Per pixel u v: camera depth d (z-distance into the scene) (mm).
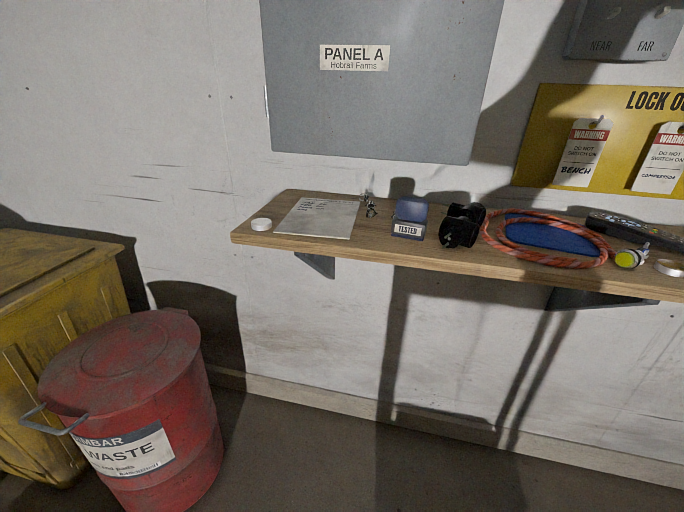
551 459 1107
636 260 498
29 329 789
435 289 908
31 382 813
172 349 795
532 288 841
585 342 883
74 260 911
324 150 665
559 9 574
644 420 964
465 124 585
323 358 1148
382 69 572
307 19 562
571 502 998
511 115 667
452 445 1145
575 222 695
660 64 579
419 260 542
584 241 600
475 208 625
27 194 1086
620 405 962
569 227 635
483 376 1022
